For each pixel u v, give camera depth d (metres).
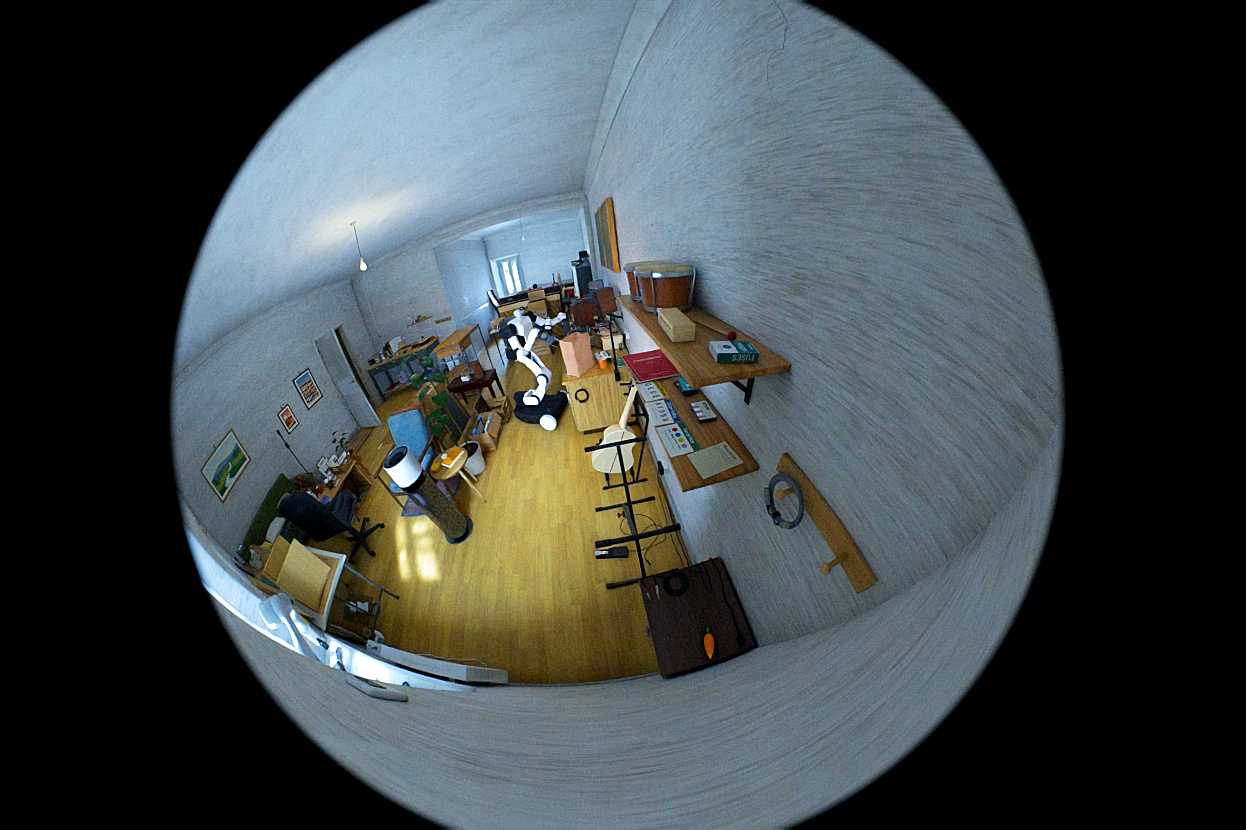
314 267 1.494
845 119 0.113
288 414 1.841
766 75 0.158
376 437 3.302
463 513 2.074
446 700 0.261
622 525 1.902
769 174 0.343
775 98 0.192
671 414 0.940
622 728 0.185
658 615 0.870
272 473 1.367
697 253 0.789
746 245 0.525
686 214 0.765
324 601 0.614
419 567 1.579
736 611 0.819
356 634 0.879
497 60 0.331
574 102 0.887
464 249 4.954
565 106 0.921
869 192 0.167
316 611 0.529
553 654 1.129
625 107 0.843
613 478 2.303
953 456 0.142
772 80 0.159
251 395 1.075
